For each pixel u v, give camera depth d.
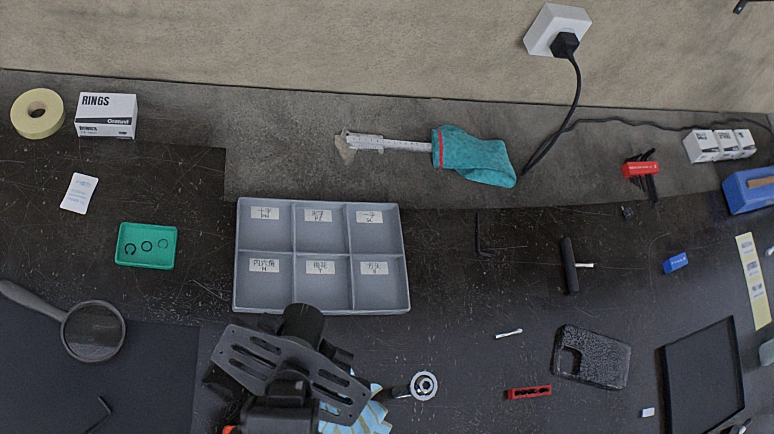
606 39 0.638
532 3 0.613
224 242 0.640
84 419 0.483
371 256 0.599
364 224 0.645
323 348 0.452
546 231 0.611
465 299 0.561
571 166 0.682
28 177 0.709
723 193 0.585
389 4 0.655
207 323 0.567
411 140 0.738
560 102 0.772
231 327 0.405
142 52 0.789
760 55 0.571
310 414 0.279
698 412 0.331
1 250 0.631
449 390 0.482
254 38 0.738
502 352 0.503
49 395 0.500
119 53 0.797
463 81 0.759
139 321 0.566
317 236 0.638
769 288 0.411
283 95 0.806
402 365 0.513
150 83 0.827
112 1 0.710
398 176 0.696
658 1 0.557
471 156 0.690
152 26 0.741
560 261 0.576
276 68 0.785
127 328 0.560
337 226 0.646
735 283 0.455
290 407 0.313
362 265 0.605
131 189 0.697
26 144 0.748
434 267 0.597
